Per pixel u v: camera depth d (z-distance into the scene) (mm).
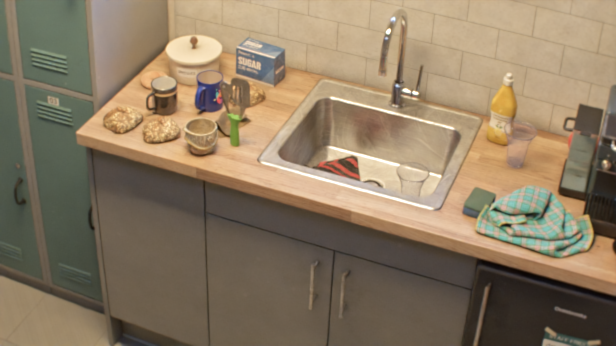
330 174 2788
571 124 2966
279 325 3070
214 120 2991
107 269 3250
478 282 2629
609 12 2726
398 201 2704
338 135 3173
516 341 2686
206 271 3070
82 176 3237
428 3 2942
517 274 2576
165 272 3144
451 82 3055
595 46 2800
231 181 2776
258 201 2831
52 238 3469
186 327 3249
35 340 3467
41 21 2951
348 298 2896
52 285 3616
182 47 3161
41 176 3319
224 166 2804
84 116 3089
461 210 2682
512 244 2572
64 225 3405
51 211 3393
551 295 2557
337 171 3008
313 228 2805
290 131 2954
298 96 3118
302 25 3154
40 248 3527
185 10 3296
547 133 3007
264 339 3131
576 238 2578
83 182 3250
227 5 3222
